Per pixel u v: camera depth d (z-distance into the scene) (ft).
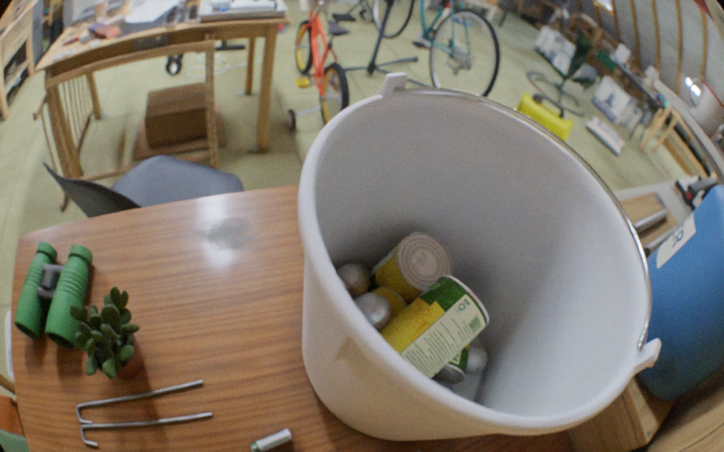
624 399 1.066
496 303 1.516
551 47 14.189
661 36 11.425
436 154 1.252
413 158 1.244
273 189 1.887
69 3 5.500
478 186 1.337
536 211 1.245
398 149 1.181
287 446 1.146
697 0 3.545
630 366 0.597
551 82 12.439
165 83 6.481
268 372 1.311
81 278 1.177
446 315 1.109
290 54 8.204
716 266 0.718
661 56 13.019
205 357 1.275
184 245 1.550
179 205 1.675
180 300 1.387
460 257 1.600
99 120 5.396
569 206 1.123
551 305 1.200
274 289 1.541
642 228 2.382
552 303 1.198
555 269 1.207
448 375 1.325
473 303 1.123
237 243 1.631
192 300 1.404
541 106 7.007
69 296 1.077
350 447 1.199
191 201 1.709
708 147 1.220
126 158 5.012
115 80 6.269
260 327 1.418
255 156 5.692
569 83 13.454
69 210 4.123
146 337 1.242
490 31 5.556
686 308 0.850
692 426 0.702
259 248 1.647
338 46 9.075
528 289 1.338
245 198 1.805
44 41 7.368
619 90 11.284
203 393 1.184
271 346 1.381
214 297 1.442
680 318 0.873
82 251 1.234
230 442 1.097
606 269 0.967
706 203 0.864
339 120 0.838
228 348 1.326
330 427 1.233
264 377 1.294
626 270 0.870
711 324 0.713
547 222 1.219
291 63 7.904
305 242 0.619
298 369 1.350
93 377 1.047
